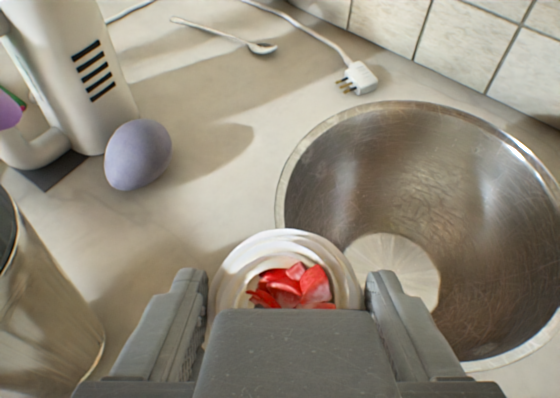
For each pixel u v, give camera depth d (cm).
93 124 44.2
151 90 53.3
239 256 18.1
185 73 55.3
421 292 40.6
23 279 22.3
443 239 42.0
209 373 6.8
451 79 57.2
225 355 7.2
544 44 47.2
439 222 42.3
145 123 42.9
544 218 34.0
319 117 52.3
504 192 37.6
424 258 42.5
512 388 36.5
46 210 43.5
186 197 45.2
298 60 57.7
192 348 15.0
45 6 34.2
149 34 59.0
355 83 54.0
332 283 17.5
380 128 38.8
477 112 54.1
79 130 44.2
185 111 51.7
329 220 41.1
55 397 33.7
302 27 60.7
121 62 55.8
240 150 49.0
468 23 50.5
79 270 40.3
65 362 30.1
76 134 44.7
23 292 22.7
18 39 35.8
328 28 61.7
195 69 55.8
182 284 16.1
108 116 45.0
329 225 41.1
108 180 42.3
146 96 52.7
